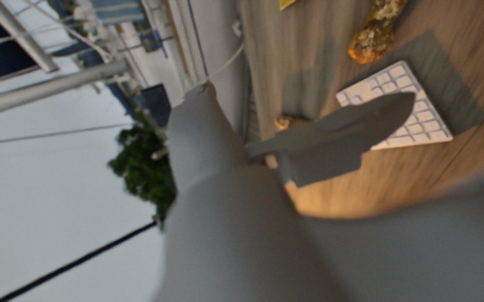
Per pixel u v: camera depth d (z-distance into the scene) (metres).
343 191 0.482
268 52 0.450
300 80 0.413
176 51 1.851
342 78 0.331
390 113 0.077
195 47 1.756
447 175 0.275
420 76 0.244
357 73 0.306
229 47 2.040
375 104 0.078
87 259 3.756
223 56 2.028
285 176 0.087
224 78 2.195
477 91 0.210
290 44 0.386
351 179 0.437
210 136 0.073
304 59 0.376
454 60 0.212
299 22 0.345
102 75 2.736
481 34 0.189
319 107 0.407
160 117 1.998
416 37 0.228
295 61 0.397
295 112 0.480
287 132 0.086
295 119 0.494
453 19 0.198
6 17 2.024
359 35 0.240
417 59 0.238
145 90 1.790
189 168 0.066
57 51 6.073
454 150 0.254
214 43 1.870
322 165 0.076
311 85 0.395
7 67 2.108
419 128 0.266
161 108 1.976
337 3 0.279
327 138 0.070
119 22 1.351
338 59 0.320
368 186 0.406
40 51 2.274
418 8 0.215
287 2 0.334
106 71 2.743
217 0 1.680
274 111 0.554
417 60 0.238
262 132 0.684
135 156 43.209
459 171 0.261
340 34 0.297
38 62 2.300
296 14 0.342
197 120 0.080
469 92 0.215
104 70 2.725
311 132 0.078
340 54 0.313
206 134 0.074
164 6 1.447
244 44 1.605
